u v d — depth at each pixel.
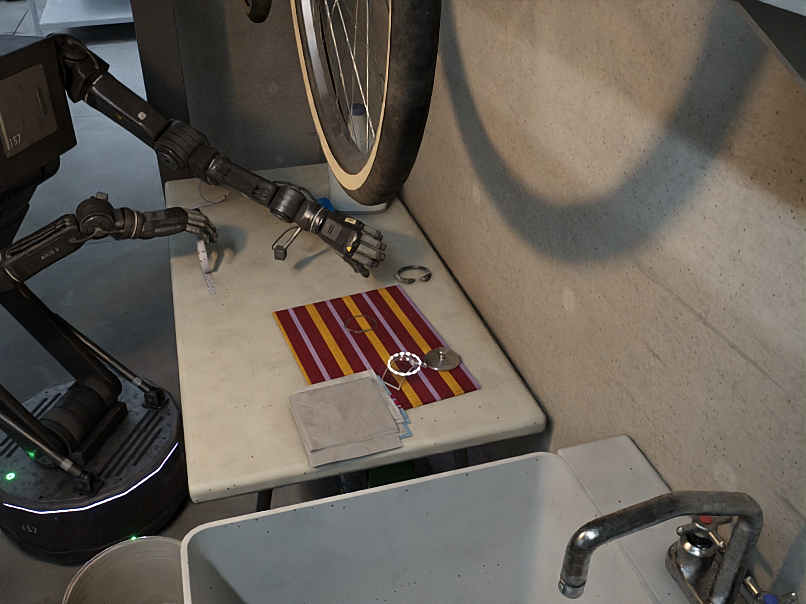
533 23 1.175
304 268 1.735
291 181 2.137
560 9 1.086
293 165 3.299
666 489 0.989
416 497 1.012
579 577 0.697
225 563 0.971
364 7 2.165
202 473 1.200
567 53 1.088
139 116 1.646
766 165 0.741
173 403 2.092
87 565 1.612
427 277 1.687
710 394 0.888
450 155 1.649
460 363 1.437
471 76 1.459
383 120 0.754
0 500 1.799
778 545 0.808
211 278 1.697
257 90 3.083
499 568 1.134
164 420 2.031
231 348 1.479
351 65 2.439
